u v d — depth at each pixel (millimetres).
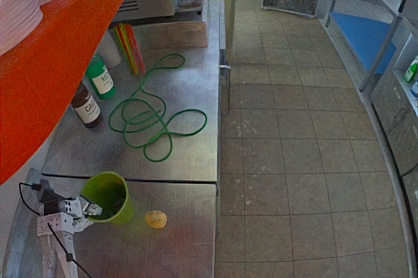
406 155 1364
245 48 2403
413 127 1283
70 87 239
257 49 2386
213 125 690
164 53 896
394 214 1369
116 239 526
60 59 215
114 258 501
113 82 825
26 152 196
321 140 1743
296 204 1491
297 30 2591
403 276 1124
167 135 680
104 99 780
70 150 673
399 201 1415
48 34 190
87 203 397
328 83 2077
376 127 1778
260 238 1393
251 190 1568
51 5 229
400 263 1178
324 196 1503
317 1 2540
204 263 491
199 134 676
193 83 790
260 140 1774
